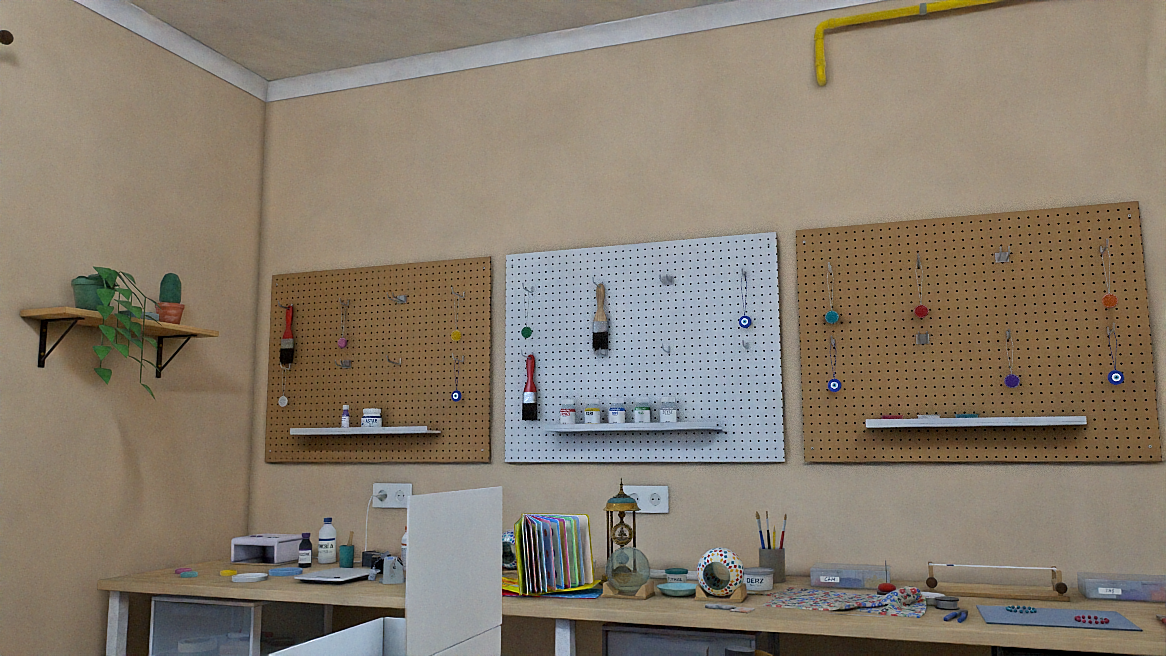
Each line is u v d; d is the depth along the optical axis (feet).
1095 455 8.120
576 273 10.069
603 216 10.121
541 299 10.176
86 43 9.349
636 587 8.229
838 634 6.534
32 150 8.701
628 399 9.682
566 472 9.896
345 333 11.016
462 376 10.397
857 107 9.303
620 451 9.641
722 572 9.189
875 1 9.358
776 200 9.472
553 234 10.304
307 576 8.657
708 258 9.572
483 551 3.216
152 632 9.078
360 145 11.371
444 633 2.924
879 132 9.196
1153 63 8.416
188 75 10.680
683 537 9.369
